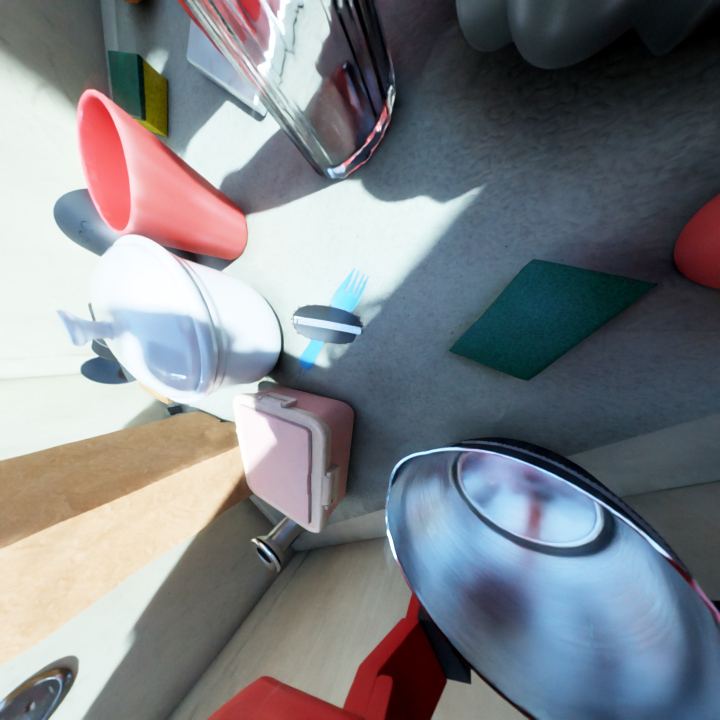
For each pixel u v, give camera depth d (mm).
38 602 169
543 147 102
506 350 117
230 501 311
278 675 188
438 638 61
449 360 155
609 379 116
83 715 221
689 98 80
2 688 214
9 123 242
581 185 99
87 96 129
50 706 217
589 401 123
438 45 108
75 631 256
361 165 144
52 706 216
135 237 143
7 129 244
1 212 283
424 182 129
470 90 108
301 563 366
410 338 165
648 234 94
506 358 118
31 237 315
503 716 90
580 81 91
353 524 292
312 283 196
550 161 102
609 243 101
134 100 208
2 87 225
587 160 96
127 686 244
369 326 180
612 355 112
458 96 110
